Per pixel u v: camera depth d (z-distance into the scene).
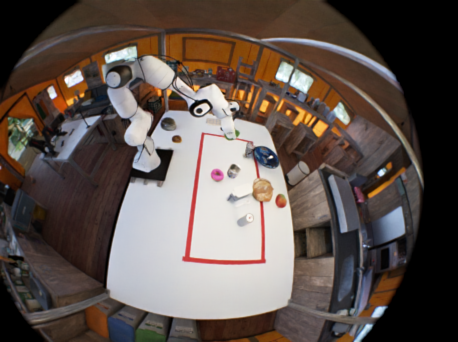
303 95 1.578
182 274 0.610
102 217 1.414
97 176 1.704
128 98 0.434
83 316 0.346
